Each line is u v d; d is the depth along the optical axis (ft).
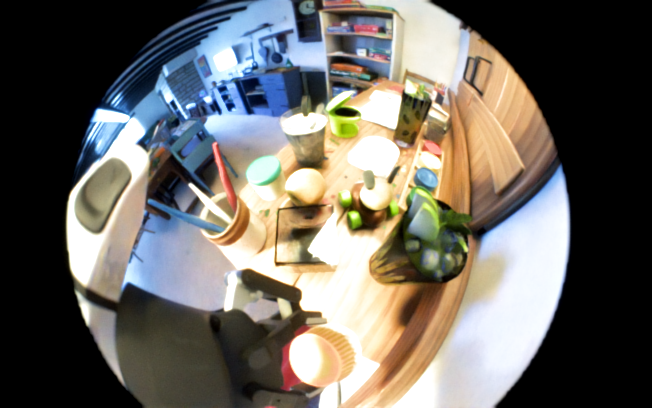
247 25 2.043
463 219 0.259
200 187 5.304
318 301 0.762
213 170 5.597
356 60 3.117
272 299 0.388
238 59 4.416
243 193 1.078
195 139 4.564
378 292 0.750
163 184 4.820
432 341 0.380
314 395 0.270
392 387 0.302
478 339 0.214
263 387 0.188
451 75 1.724
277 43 3.242
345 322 0.706
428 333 0.369
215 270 3.888
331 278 0.804
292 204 0.998
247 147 5.877
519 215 0.227
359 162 1.078
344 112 1.097
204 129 3.042
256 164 0.878
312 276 0.816
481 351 0.166
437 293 0.459
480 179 0.498
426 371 0.328
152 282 3.811
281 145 5.622
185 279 3.822
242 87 5.422
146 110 6.157
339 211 0.950
